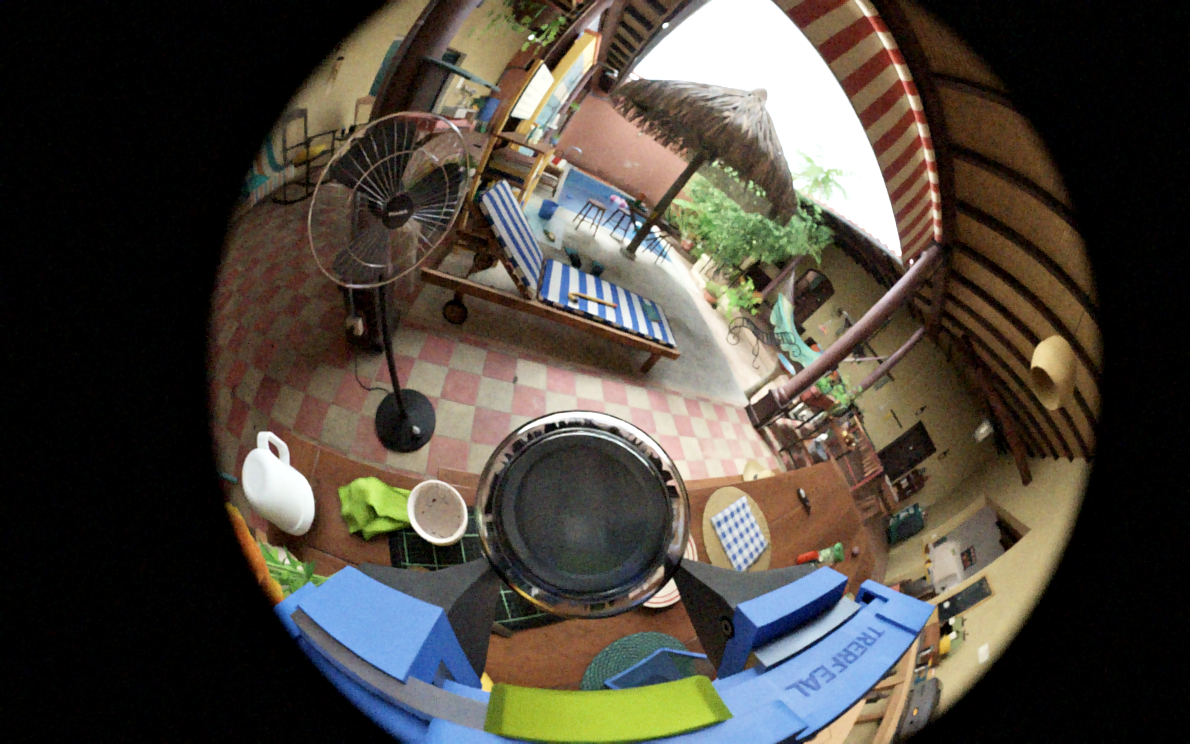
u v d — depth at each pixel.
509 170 1.339
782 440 3.008
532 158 1.517
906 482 4.664
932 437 4.468
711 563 0.513
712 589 0.062
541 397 1.416
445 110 2.741
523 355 1.513
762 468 1.462
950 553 2.567
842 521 1.068
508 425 1.179
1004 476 1.390
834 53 0.347
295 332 0.415
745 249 5.165
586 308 1.633
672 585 0.420
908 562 2.347
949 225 0.996
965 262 1.225
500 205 1.090
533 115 1.438
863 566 0.905
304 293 0.495
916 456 4.954
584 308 1.622
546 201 2.916
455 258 1.580
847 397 3.631
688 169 2.887
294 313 0.417
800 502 0.927
